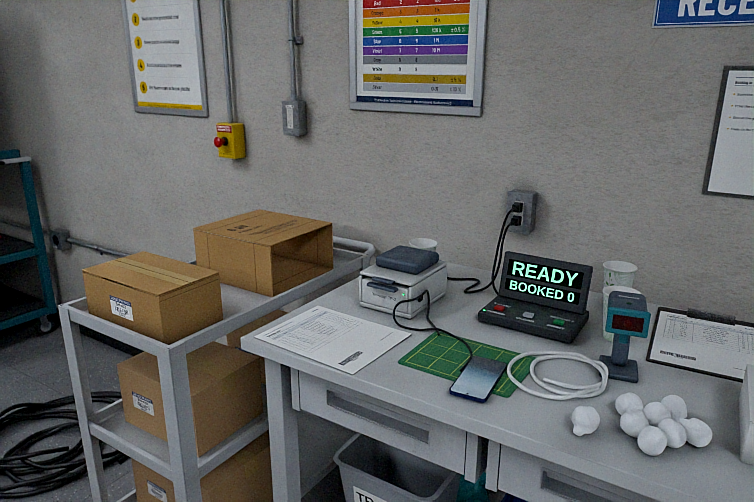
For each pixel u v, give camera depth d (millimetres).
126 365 1572
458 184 1773
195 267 1466
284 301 1566
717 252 1431
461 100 1691
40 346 3172
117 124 2640
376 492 1430
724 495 823
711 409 1027
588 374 1142
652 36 1390
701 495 823
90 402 1608
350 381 1137
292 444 1393
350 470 1441
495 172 1697
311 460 1962
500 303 1403
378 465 1662
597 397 1063
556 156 1588
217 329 1375
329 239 1809
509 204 1647
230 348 1667
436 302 1483
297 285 1697
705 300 1474
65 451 2317
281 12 1974
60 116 2880
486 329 1334
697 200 1426
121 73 2531
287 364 1227
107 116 2666
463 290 1562
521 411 1020
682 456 904
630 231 1531
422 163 1823
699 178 1412
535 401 1050
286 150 2120
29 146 3119
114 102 2611
